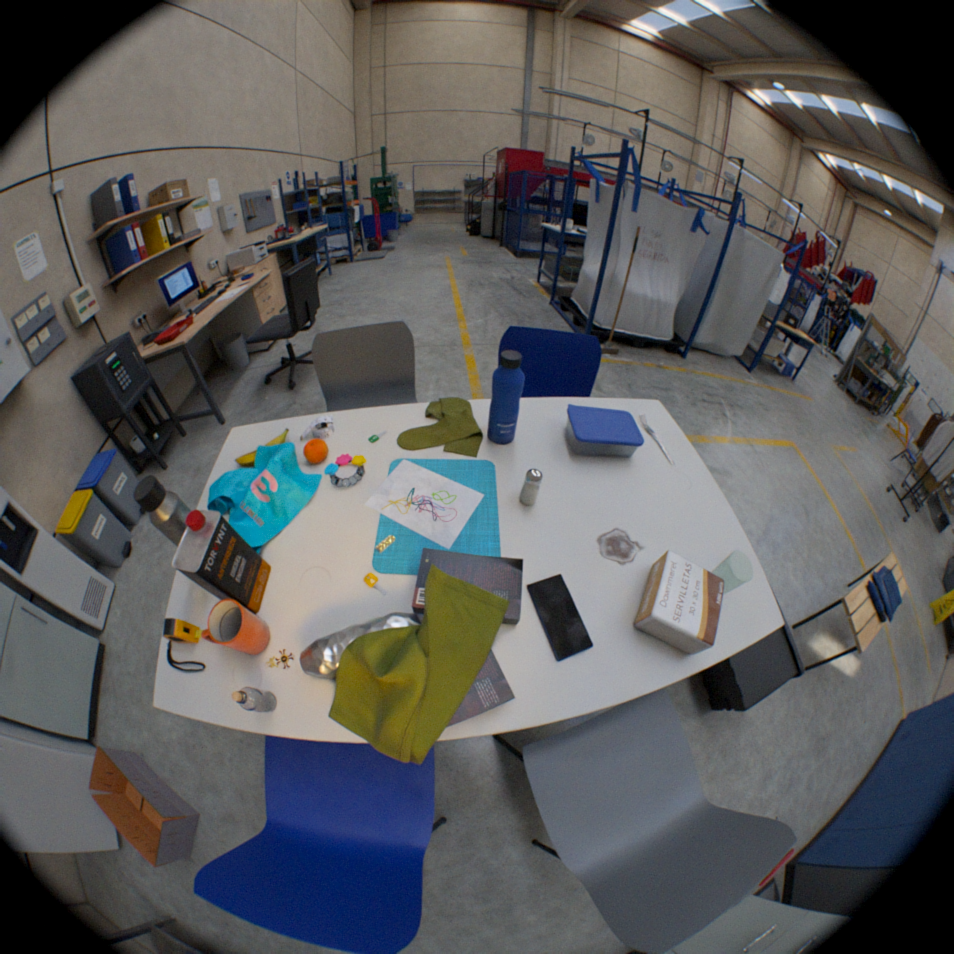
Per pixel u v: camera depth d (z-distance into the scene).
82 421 1.080
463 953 0.324
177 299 1.634
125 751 0.585
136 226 0.922
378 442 0.784
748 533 1.481
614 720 0.635
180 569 0.357
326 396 1.251
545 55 3.447
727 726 0.865
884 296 4.299
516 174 4.383
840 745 0.560
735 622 0.497
